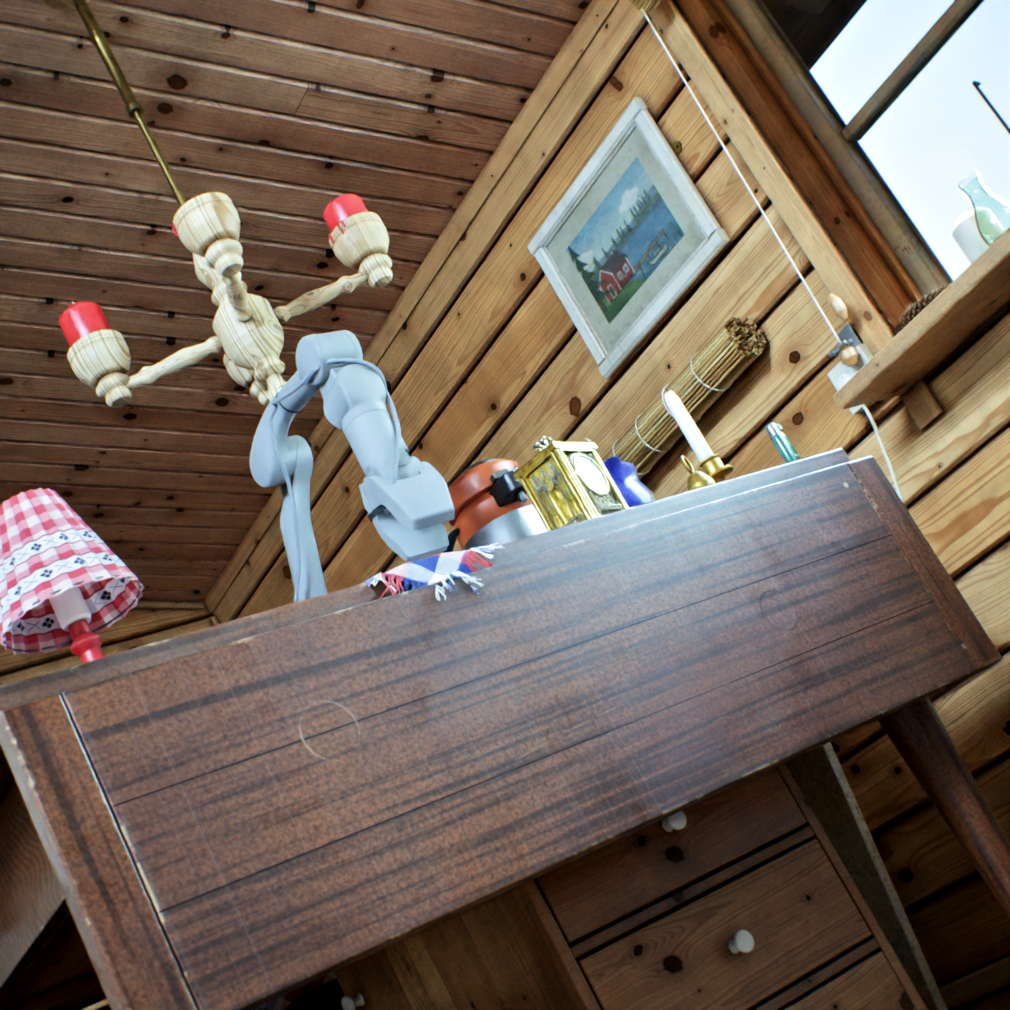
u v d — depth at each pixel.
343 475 3.883
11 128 2.818
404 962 1.856
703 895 1.823
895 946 2.140
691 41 2.723
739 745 1.639
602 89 2.951
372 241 2.361
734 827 1.806
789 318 2.700
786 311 2.702
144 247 3.178
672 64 2.783
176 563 4.338
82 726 1.311
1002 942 2.628
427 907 1.373
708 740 1.623
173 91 2.832
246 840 1.327
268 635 1.441
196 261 2.364
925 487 2.561
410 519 1.959
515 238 3.204
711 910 1.730
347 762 1.411
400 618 1.520
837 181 2.599
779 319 2.718
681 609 1.701
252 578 4.347
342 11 2.771
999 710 2.535
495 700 1.522
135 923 1.246
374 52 2.864
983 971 2.653
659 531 1.747
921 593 1.901
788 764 2.295
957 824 1.873
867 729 2.757
